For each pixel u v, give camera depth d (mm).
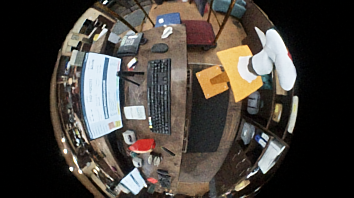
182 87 409
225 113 1199
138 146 406
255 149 626
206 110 1261
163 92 409
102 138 357
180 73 402
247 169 424
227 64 382
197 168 1459
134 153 479
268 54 97
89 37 1211
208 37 859
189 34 907
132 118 482
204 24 822
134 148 386
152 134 483
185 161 1483
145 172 595
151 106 439
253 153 573
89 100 238
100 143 392
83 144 2336
